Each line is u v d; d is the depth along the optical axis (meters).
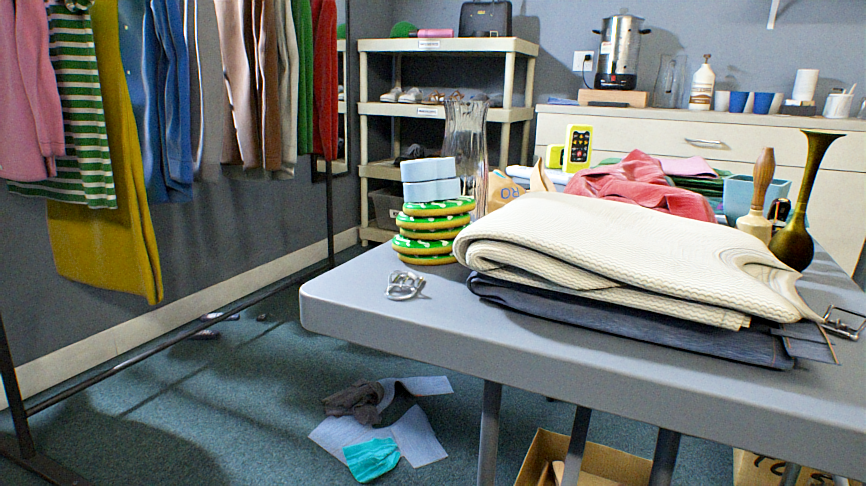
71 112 1.110
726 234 0.609
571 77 2.794
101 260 1.379
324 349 1.909
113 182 1.165
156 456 1.335
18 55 0.975
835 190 1.925
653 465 0.607
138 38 1.325
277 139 1.616
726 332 0.460
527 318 0.516
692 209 0.743
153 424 1.459
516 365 0.465
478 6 2.652
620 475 1.282
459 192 0.665
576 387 0.445
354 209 3.113
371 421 1.468
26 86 0.993
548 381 0.455
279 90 1.644
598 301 0.520
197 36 1.297
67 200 1.225
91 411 1.505
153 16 1.255
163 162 1.367
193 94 1.359
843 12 2.227
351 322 0.538
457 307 0.537
